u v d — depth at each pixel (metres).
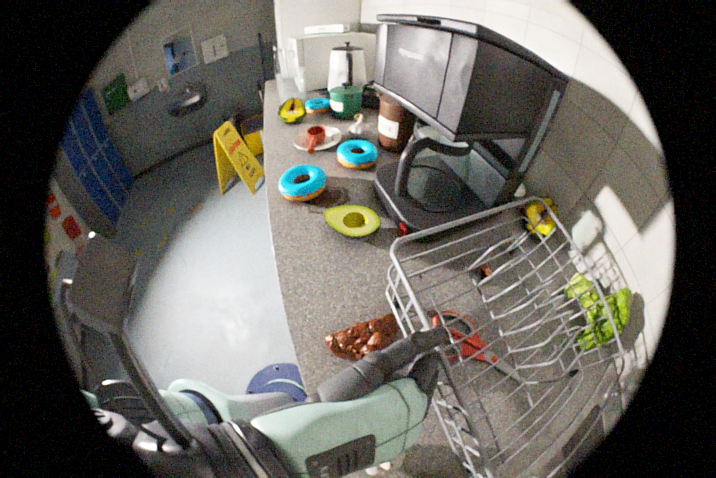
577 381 0.202
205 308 1.159
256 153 2.025
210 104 1.961
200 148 2.301
